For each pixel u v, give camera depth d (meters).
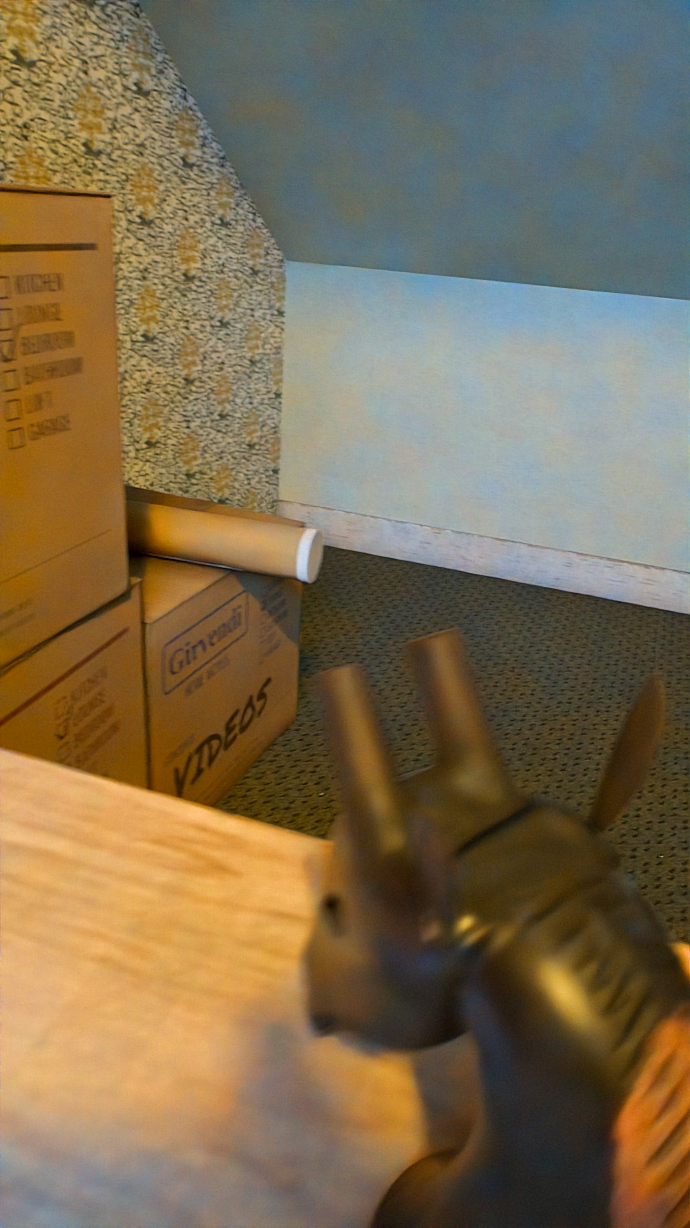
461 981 0.113
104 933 0.213
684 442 1.831
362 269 1.913
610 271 1.697
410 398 1.985
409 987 0.117
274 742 1.376
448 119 1.389
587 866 0.122
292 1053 0.187
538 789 1.312
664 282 1.690
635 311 1.768
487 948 0.112
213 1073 0.181
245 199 1.728
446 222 1.667
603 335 1.804
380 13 1.215
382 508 2.108
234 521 1.085
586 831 0.131
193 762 1.132
